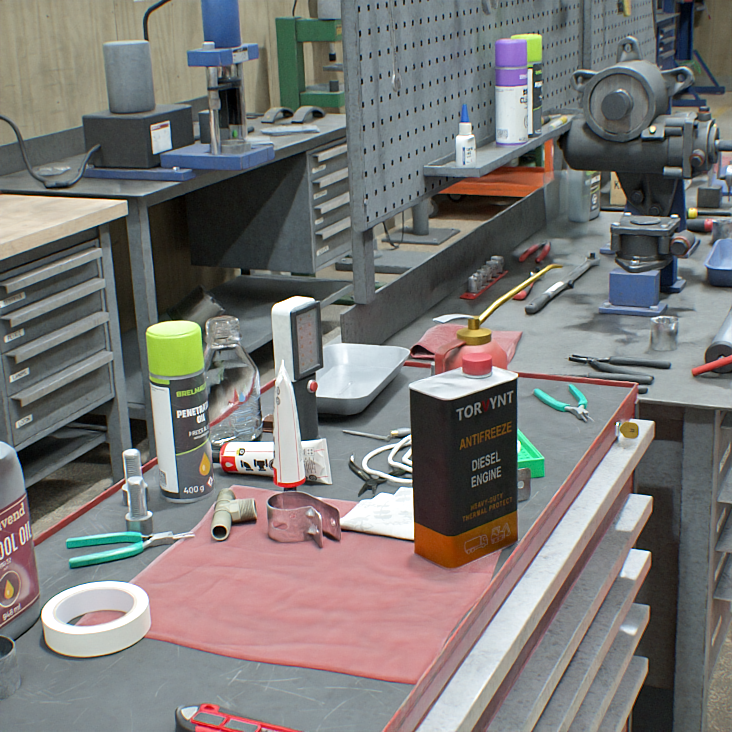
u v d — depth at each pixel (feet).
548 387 6.332
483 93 8.853
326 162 17.066
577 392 6.152
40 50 15.020
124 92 13.847
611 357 7.365
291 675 3.952
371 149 7.246
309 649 4.082
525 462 5.268
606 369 7.227
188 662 4.048
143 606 4.217
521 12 9.445
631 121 9.342
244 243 17.293
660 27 33.979
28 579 4.250
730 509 7.841
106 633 4.088
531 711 4.599
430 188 8.115
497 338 7.852
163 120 14.000
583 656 5.480
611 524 6.001
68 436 13.269
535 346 7.755
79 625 4.287
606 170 9.634
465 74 8.502
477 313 8.475
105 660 4.080
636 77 9.210
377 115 7.279
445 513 4.495
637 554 6.346
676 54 42.205
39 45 14.996
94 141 13.993
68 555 4.796
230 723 3.613
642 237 8.335
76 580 4.604
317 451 5.279
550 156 24.127
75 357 12.477
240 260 17.397
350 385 6.347
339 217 17.579
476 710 3.996
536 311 8.410
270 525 4.833
